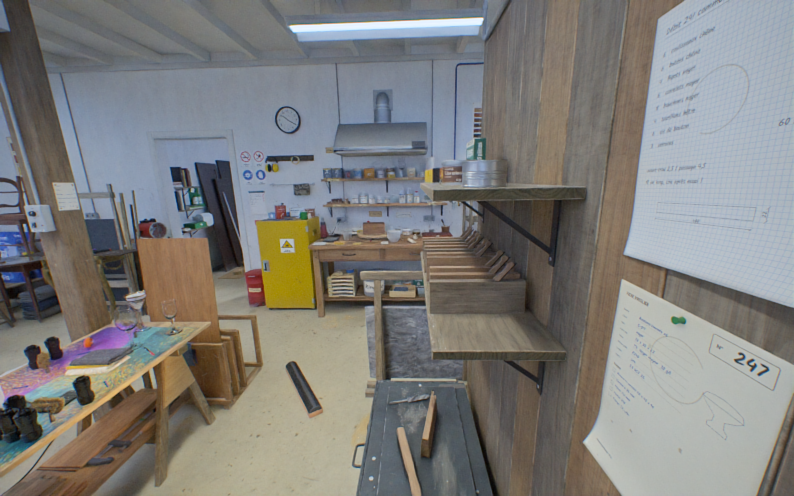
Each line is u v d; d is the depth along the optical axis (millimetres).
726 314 296
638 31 407
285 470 1655
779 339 254
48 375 1374
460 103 3521
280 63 3456
